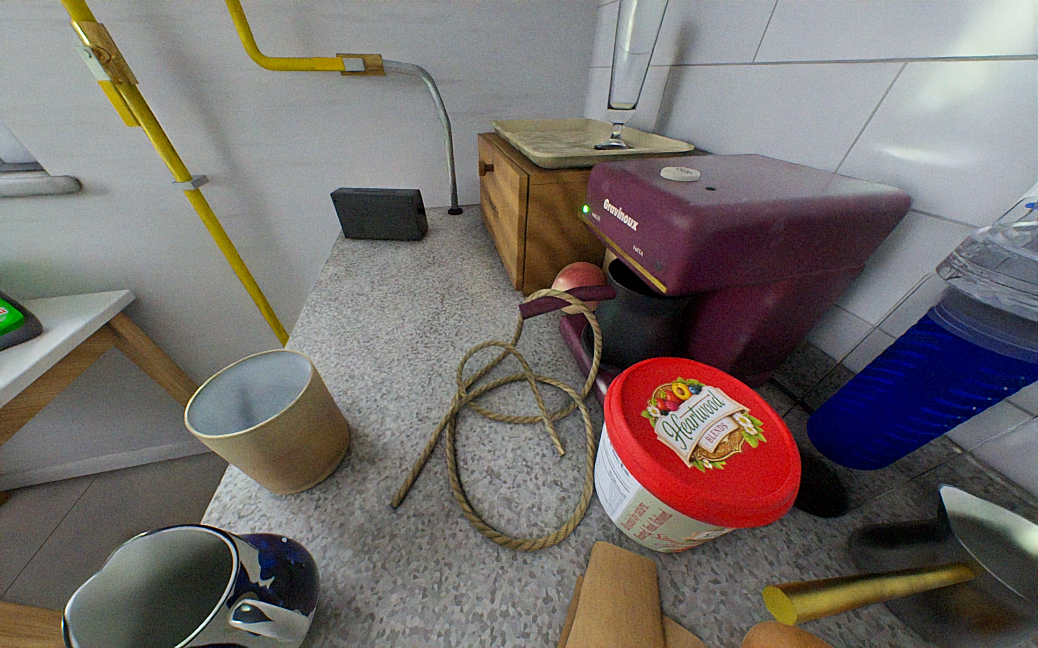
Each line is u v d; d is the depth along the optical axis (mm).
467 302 480
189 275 789
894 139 260
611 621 187
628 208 240
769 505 157
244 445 205
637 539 231
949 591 183
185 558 159
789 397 335
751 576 220
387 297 490
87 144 598
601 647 178
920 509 255
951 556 182
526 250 438
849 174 291
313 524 244
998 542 194
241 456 211
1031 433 216
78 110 567
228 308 867
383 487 266
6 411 558
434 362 381
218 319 881
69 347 629
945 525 185
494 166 508
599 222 286
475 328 432
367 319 446
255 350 972
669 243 203
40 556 932
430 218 754
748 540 237
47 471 1070
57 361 608
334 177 727
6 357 582
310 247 814
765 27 343
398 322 441
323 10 559
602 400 319
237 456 211
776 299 250
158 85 571
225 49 562
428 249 623
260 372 261
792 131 331
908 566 199
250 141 651
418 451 292
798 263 226
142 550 142
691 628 200
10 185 584
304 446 236
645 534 218
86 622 123
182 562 159
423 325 436
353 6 565
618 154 393
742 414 200
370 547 233
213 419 231
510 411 327
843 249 228
